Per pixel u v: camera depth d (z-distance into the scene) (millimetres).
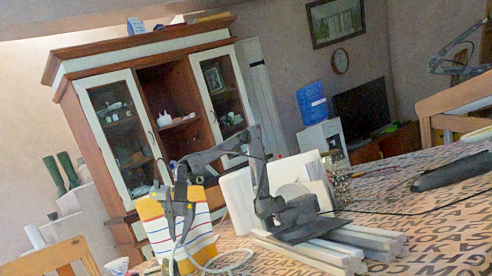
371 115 4158
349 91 3943
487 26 3756
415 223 691
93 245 2830
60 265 1221
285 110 3751
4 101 3145
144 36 2431
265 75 3573
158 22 3806
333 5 3967
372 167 1377
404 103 4605
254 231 943
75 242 1243
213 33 2769
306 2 3785
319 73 3959
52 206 3389
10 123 3177
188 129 3029
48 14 2371
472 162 833
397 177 1083
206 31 2724
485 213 623
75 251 1243
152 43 2526
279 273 703
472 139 1122
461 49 4083
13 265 1160
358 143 3787
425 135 1692
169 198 713
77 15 2460
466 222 615
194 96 2782
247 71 3460
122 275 1112
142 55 2497
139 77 2745
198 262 949
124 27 3630
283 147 3757
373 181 1127
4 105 3147
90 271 1264
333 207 971
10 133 3182
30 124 3256
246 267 812
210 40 2759
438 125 1647
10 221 3223
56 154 3135
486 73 1494
